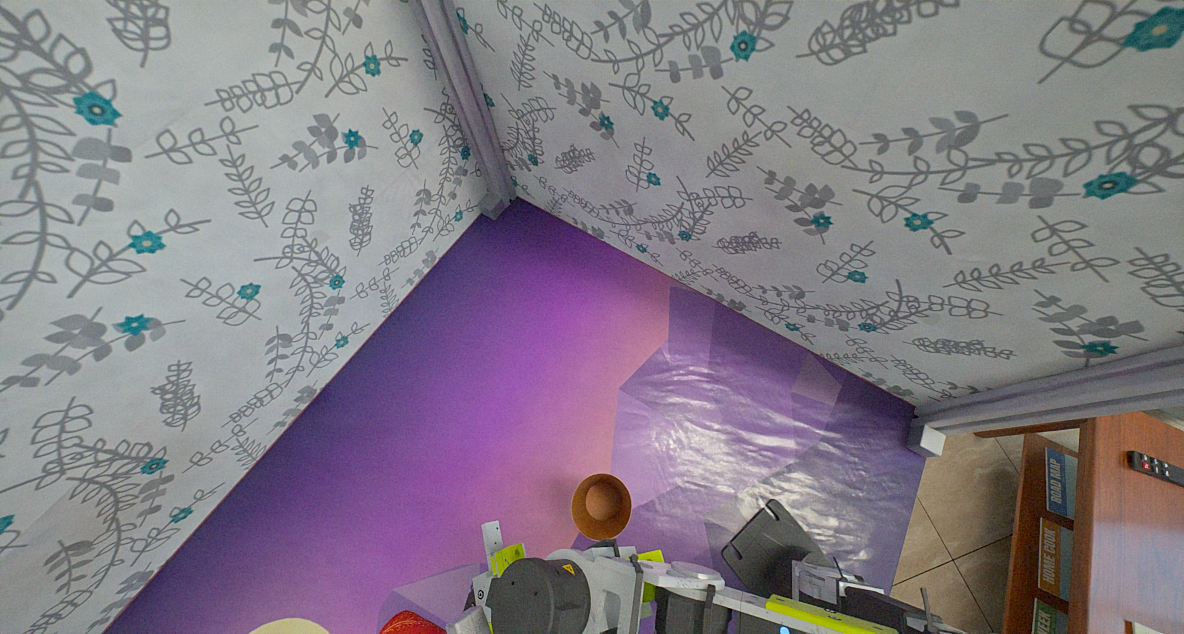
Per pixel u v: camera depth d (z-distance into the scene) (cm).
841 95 36.8
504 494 65.5
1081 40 26.3
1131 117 27.9
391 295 75.6
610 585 30.4
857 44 33.0
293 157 48.9
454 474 66.6
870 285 53.9
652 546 62.8
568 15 45.4
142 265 41.3
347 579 60.6
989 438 149.2
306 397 69.5
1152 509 99.8
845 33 32.9
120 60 33.5
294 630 58.1
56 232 35.1
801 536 62.6
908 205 41.9
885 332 60.0
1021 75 29.2
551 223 86.9
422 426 69.6
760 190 50.9
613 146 59.1
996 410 54.8
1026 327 46.2
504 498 65.3
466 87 62.0
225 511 64.1
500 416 70.5
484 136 70.9
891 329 58.7
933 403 67.7
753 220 55.9
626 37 43.7
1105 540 97.0
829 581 45.0
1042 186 34.1
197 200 42.7
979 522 138.0
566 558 33.4
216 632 57.9
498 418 70.3
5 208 32.1
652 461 67.8
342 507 64.5
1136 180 30.5
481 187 83.3
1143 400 41.2
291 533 62.9
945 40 29.9
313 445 68.2
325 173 53.3
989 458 146.4
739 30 37.0
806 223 51.2
